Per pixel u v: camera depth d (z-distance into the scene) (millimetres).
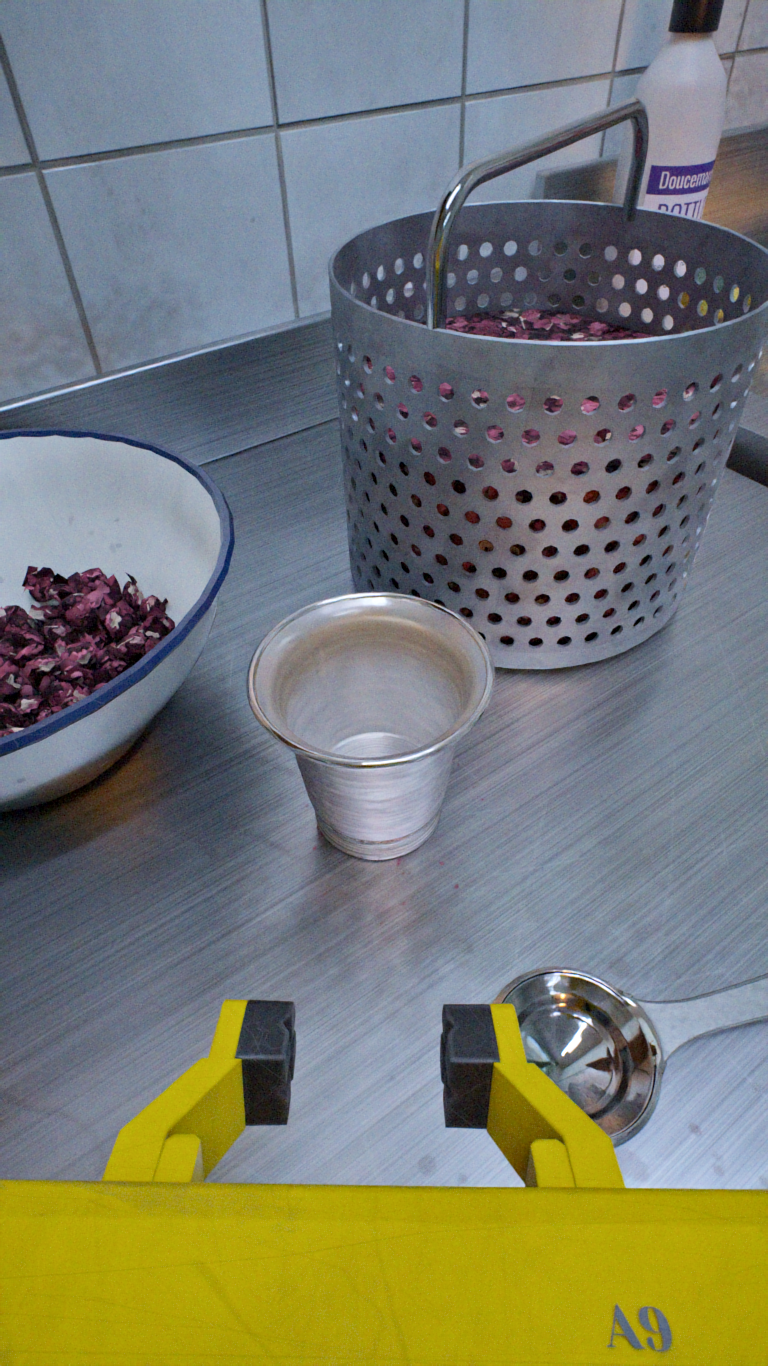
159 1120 125
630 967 282
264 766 354
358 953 289
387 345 299
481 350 277
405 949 290
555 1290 95
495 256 423
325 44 451
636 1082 245
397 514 353
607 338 418
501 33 509
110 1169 116
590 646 378
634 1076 247
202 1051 265
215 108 437
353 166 503
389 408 318
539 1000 265
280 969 286
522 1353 88
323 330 543
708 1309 93
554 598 352
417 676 315
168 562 388
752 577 443
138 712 284
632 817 329
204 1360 87
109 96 406
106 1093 256
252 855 321
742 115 680
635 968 282
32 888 312
